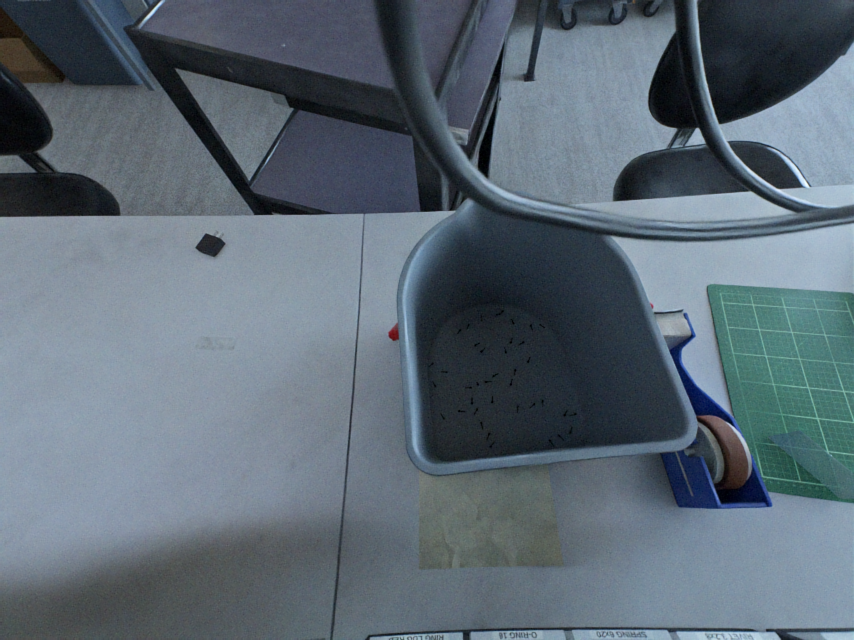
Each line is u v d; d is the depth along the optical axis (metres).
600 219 0.154
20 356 0.738
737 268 0.790
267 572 0.592
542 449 0.646
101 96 2.235
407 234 0.841
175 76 0.845
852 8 0.910
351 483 0.637
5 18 2.247
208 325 0.758
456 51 0.715
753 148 1.187
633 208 0.857
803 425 0.664
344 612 0.570
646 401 0.479
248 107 2.206
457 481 0.634
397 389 0.699
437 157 0.111
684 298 0.765
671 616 0.565
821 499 0.623
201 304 0.777
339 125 1.196
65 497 0.641
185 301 0.780
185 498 0.635
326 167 1.130
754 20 0.908
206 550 0.606
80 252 0.828
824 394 0.685
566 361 0.709
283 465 0.650
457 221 0.534
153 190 1.970
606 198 1.917
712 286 0.772
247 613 0.573
